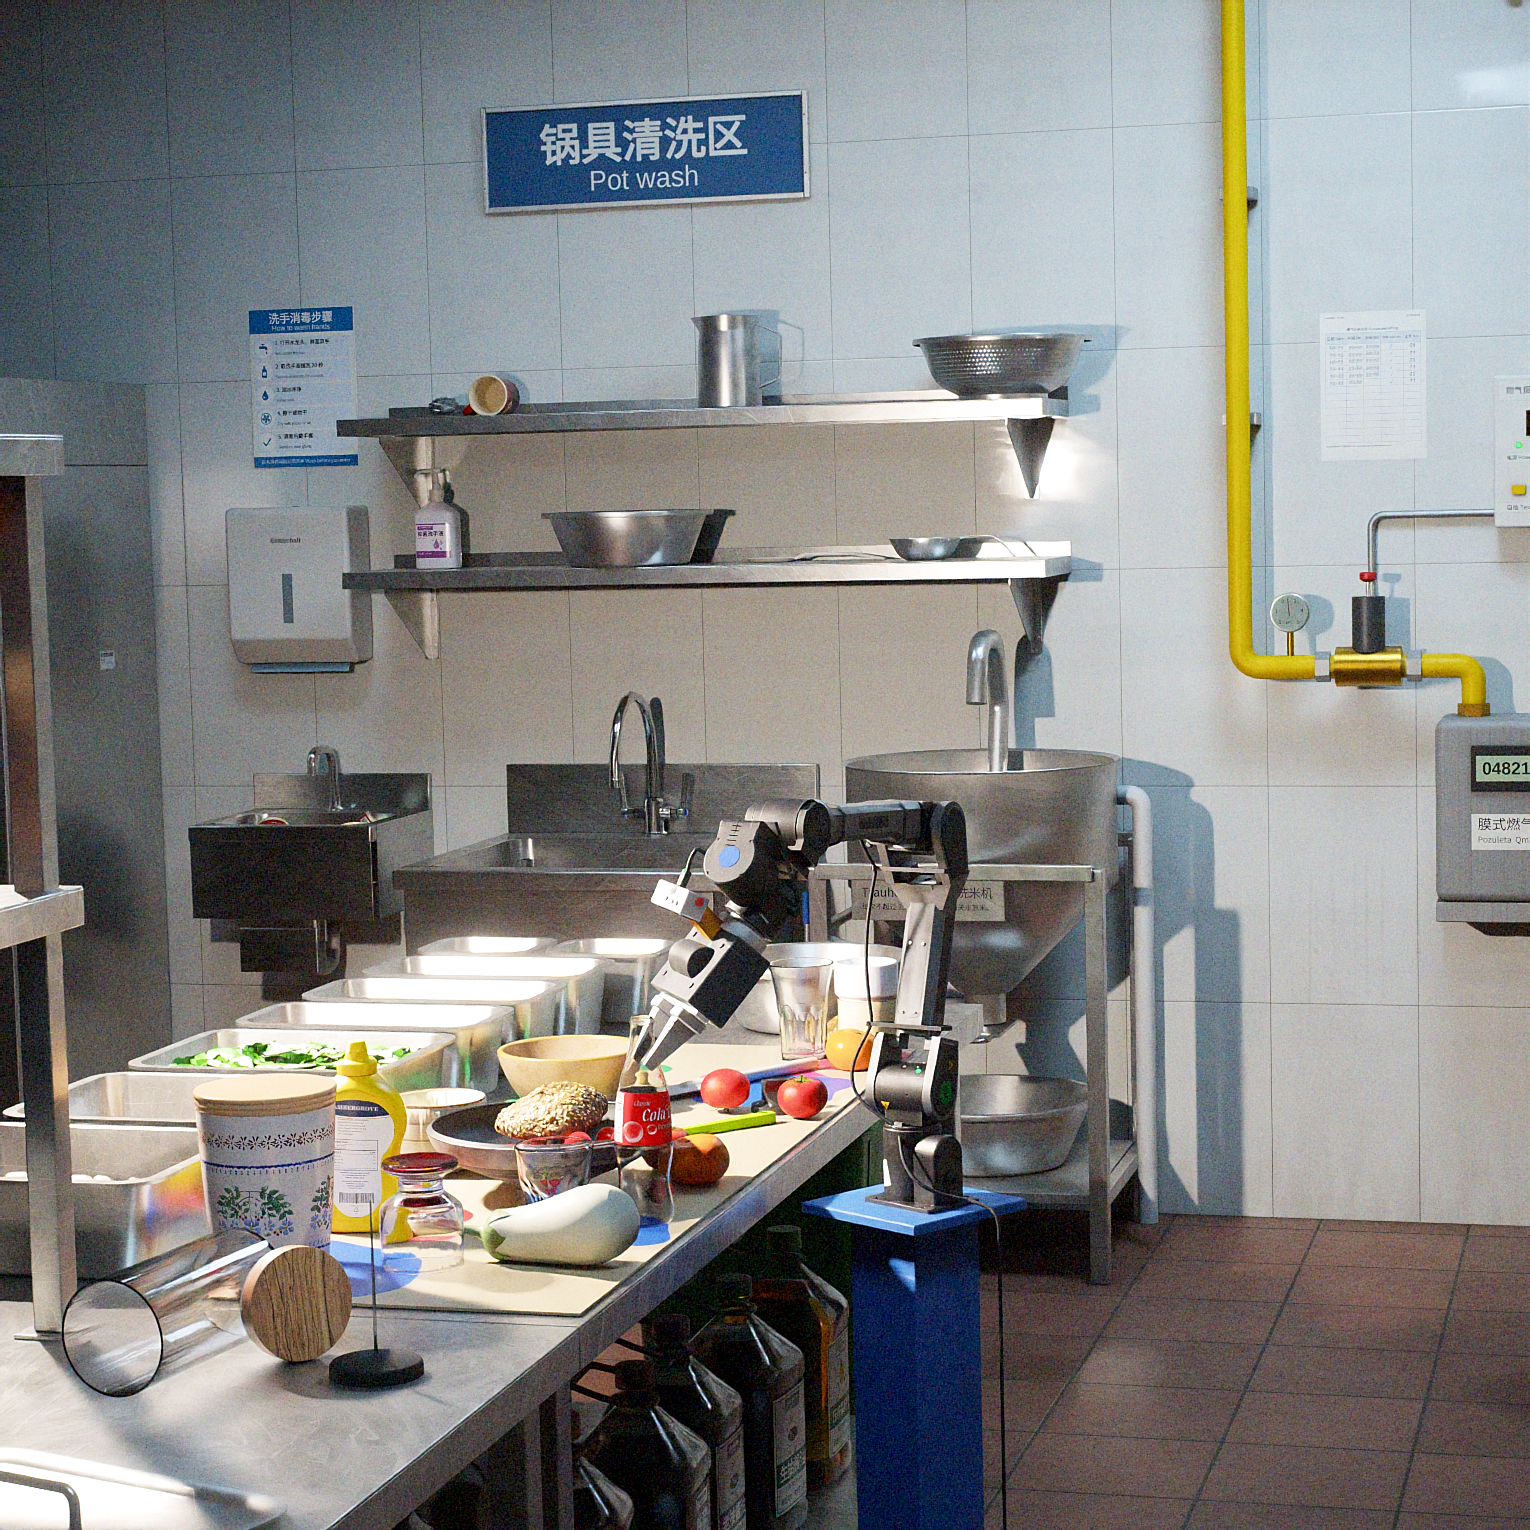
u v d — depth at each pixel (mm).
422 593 7086
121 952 7128
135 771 7195
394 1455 2522
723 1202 3378
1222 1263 6384
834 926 6528
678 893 3237
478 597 7105
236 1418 2634
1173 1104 6801
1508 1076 6614
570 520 6681
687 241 6908
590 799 7056
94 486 7008
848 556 6872
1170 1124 6807
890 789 6304
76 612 6928
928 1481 3530
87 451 6977
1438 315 6514
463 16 6993
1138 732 6750
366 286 7108
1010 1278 6307
